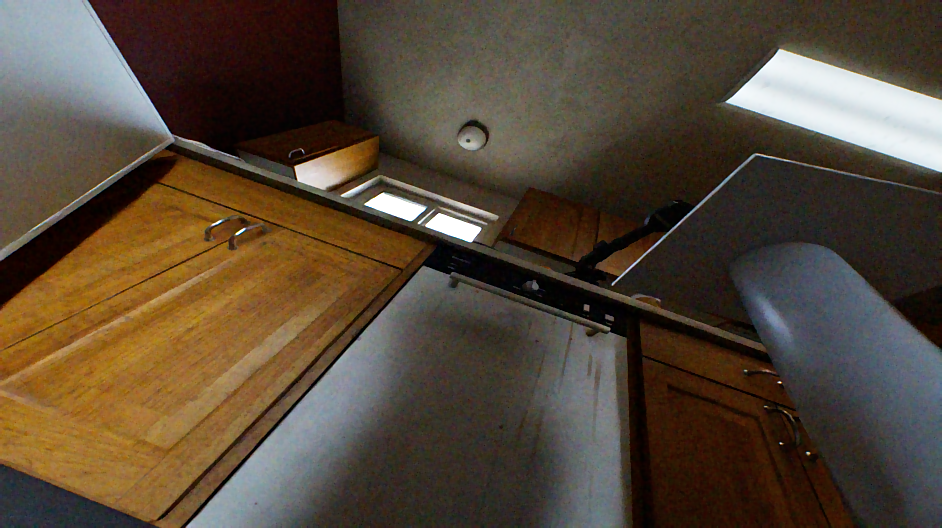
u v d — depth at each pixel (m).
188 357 0.491
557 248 1.465
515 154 2.100
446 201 2.169
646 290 0.714
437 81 1.873
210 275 0.620
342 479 0.426
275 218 0.784
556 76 1.663
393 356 0.583
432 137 2.190
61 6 0.524
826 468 0.316
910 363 0.314
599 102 1.699
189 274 0.603
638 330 0.806
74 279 0.544
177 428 0.424
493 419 0.539
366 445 0.463
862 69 1.304
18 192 0.479
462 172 2.352
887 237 0.465
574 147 1.939
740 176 0.460
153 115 0.739
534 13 1.483
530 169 2.156
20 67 0.472
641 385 0.676
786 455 0.623
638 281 0.699
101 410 0.419
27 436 0.379
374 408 0.505
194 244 0.661
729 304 0.670
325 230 0.796
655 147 1.795
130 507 0.355
